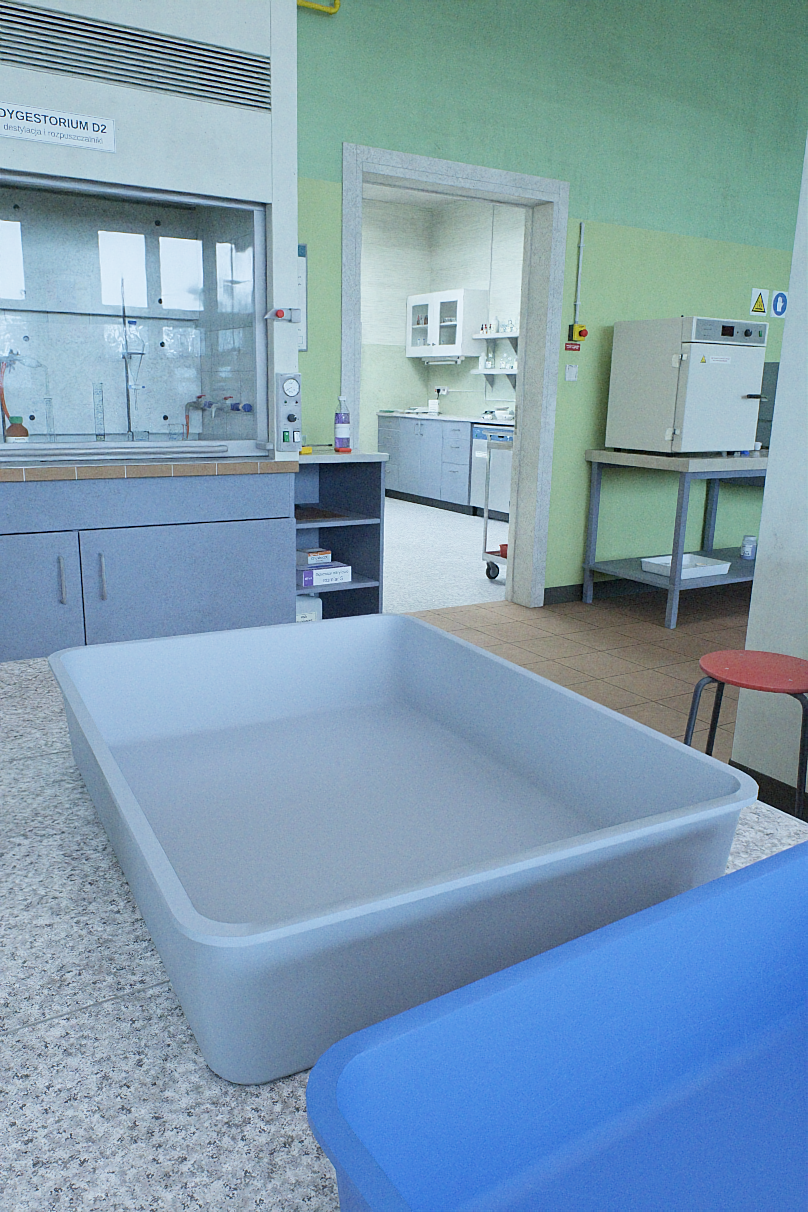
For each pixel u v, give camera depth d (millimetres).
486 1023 290
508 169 4194
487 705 658
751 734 2567
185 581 2989
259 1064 346
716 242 4983
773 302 5325
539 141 4247
